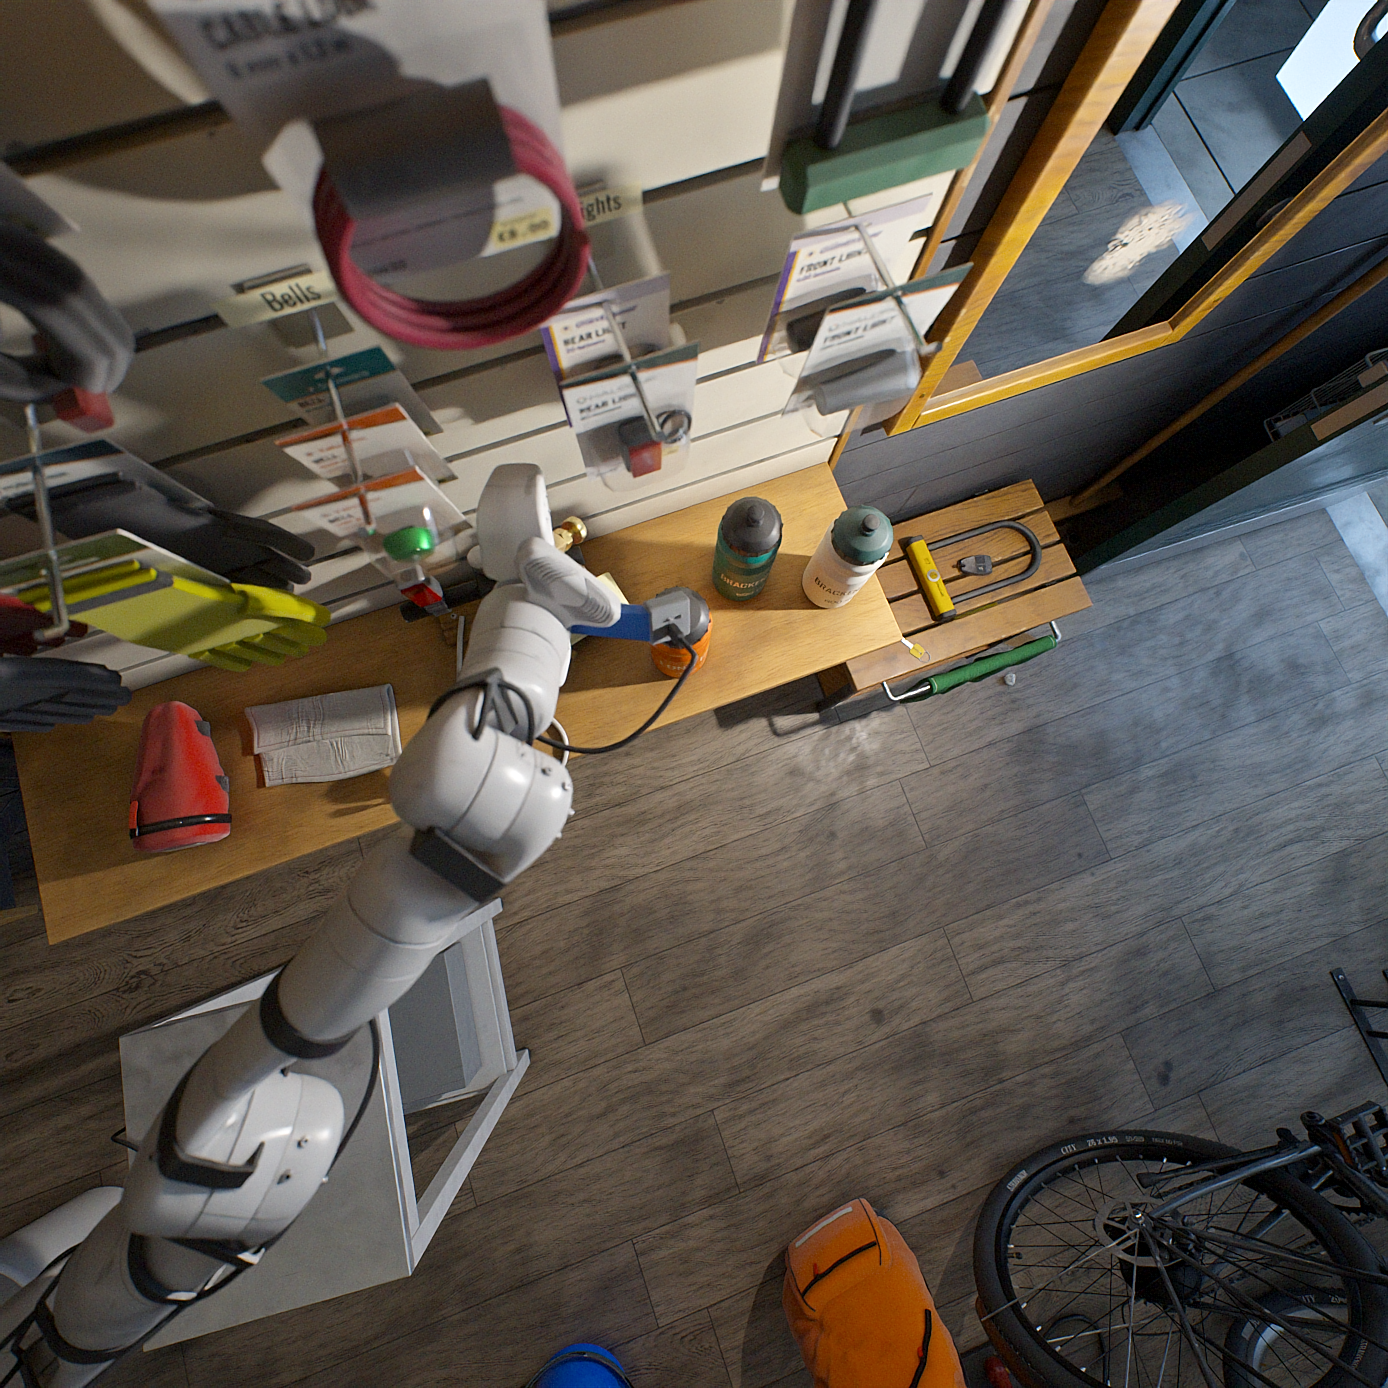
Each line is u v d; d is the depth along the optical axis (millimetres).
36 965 1532
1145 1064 1540
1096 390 1022
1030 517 1293
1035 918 1596
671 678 813
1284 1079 1540
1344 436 957
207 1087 377
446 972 1313
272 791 778
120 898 753
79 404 322
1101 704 1697
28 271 267
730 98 359
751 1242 1456
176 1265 448
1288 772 1674
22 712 518
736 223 443
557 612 480
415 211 266
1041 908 1600
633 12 307
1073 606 1261
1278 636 1741
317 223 235
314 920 1562
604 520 807
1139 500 1805
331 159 202
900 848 1620
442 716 363
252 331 392
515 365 497
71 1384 508
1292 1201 1172
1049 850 1626
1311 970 1586
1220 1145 1328
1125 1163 1501
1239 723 1695
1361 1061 1551
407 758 346
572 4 294
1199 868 1625
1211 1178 1338
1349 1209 1179
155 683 801
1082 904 1604
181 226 324
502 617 457
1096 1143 1455
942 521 1288
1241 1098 1531
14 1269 1183
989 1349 1416
